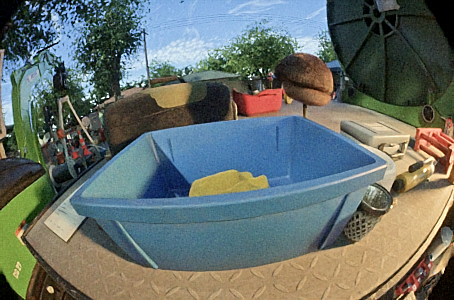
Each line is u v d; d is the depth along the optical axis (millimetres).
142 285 161
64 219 263
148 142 333
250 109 1114
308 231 152
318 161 256
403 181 202
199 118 512
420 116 528
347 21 1144
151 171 326
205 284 172
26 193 324
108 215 115
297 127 332
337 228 161
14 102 447
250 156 373
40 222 222
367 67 1198
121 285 152
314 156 269
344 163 183
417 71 433
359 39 1123
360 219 157
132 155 259
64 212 290
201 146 360
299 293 134
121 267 186
